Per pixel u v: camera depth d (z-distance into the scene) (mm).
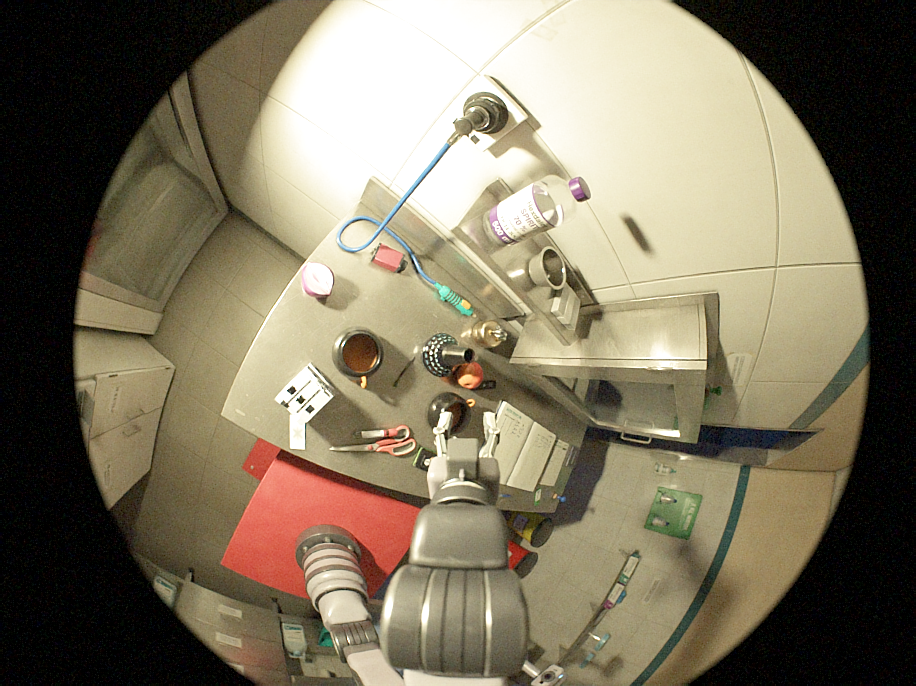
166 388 559
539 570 1708
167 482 499
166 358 602
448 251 561
